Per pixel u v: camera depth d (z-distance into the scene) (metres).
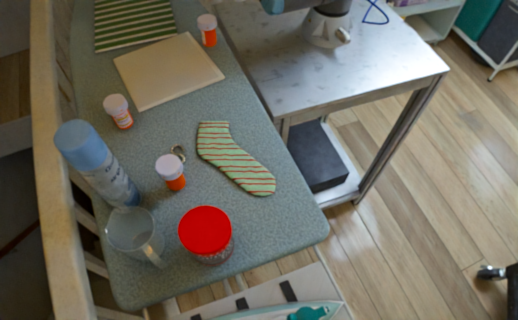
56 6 1.135
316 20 0.797
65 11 1.270
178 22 0.878
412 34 0.876
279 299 0.540
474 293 1.364
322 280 0.556
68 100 1.894
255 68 0.795
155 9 0.897
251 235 0.585
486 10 1.862
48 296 2.099
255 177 0.633
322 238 0.586
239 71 0.783
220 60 0.802
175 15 0.894
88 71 0.784
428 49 0.847
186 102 0.734
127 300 0.523
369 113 1.864
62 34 1.127
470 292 1.366
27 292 1.878
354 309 1.340
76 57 0.810
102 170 0.470
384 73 0.795
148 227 0.589
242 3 0.931
